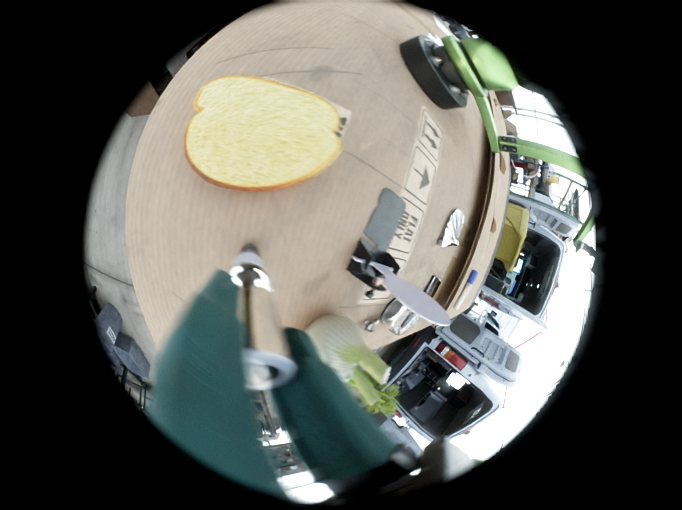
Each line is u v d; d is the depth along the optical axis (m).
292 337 0.064
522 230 1.038
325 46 0.068
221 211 0.106
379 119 0.138
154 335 0.080
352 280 0.203
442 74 0.094
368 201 0.172
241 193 0.110
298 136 0.092
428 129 0.175
